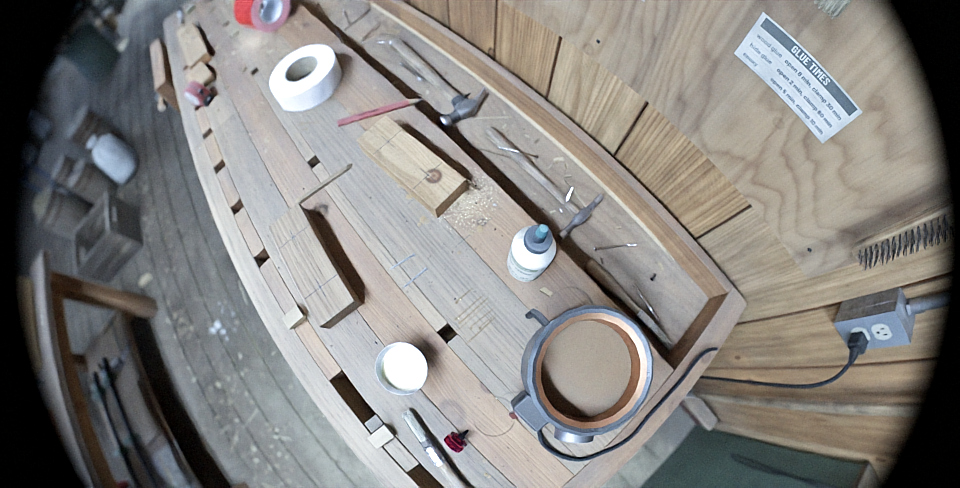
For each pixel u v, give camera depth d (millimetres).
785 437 646
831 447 470
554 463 428
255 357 1258
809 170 288
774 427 673
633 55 416
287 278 513
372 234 538
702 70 342
